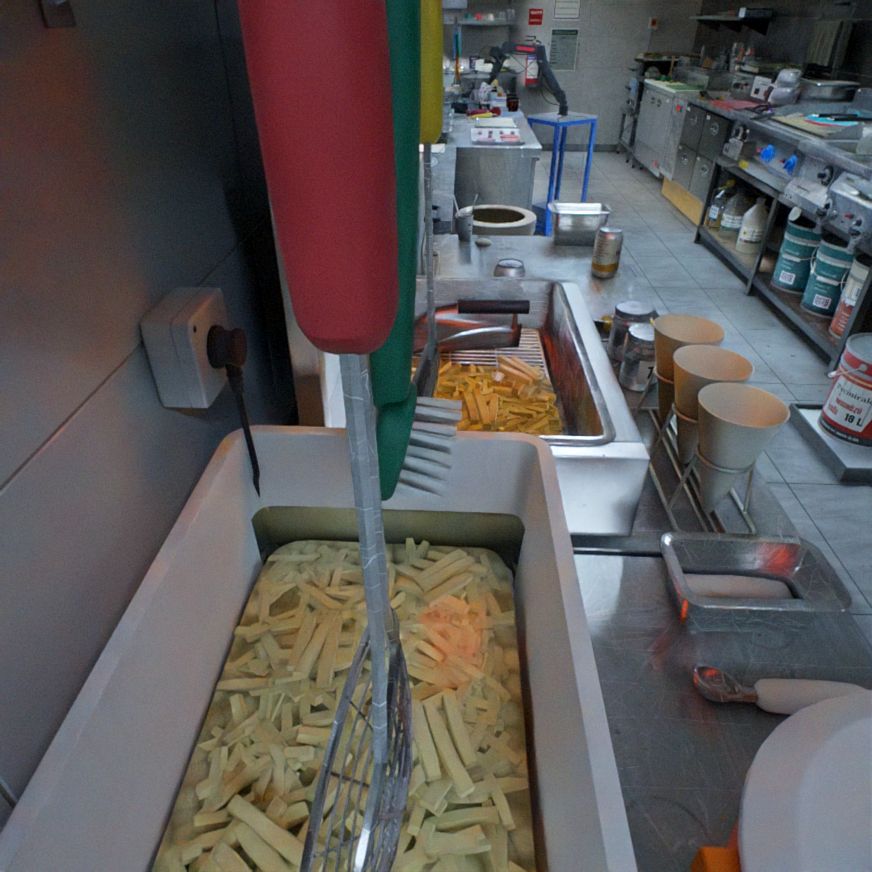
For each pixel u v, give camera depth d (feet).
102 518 1.512
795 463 7.768
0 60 1.134
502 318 3.664
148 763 1.423
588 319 3.300
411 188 0.753
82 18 1.375
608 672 2.037
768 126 11.681
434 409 0.953
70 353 1.366
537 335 3.717
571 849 1.219
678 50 22.909
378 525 0.511
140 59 1.627
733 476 2.460
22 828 1.044
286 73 0.277
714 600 2.018
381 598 0.561
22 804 1.075
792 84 12.543
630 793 1.722
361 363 0.423
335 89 0.281
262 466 2.093
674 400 3.091
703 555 2.283
